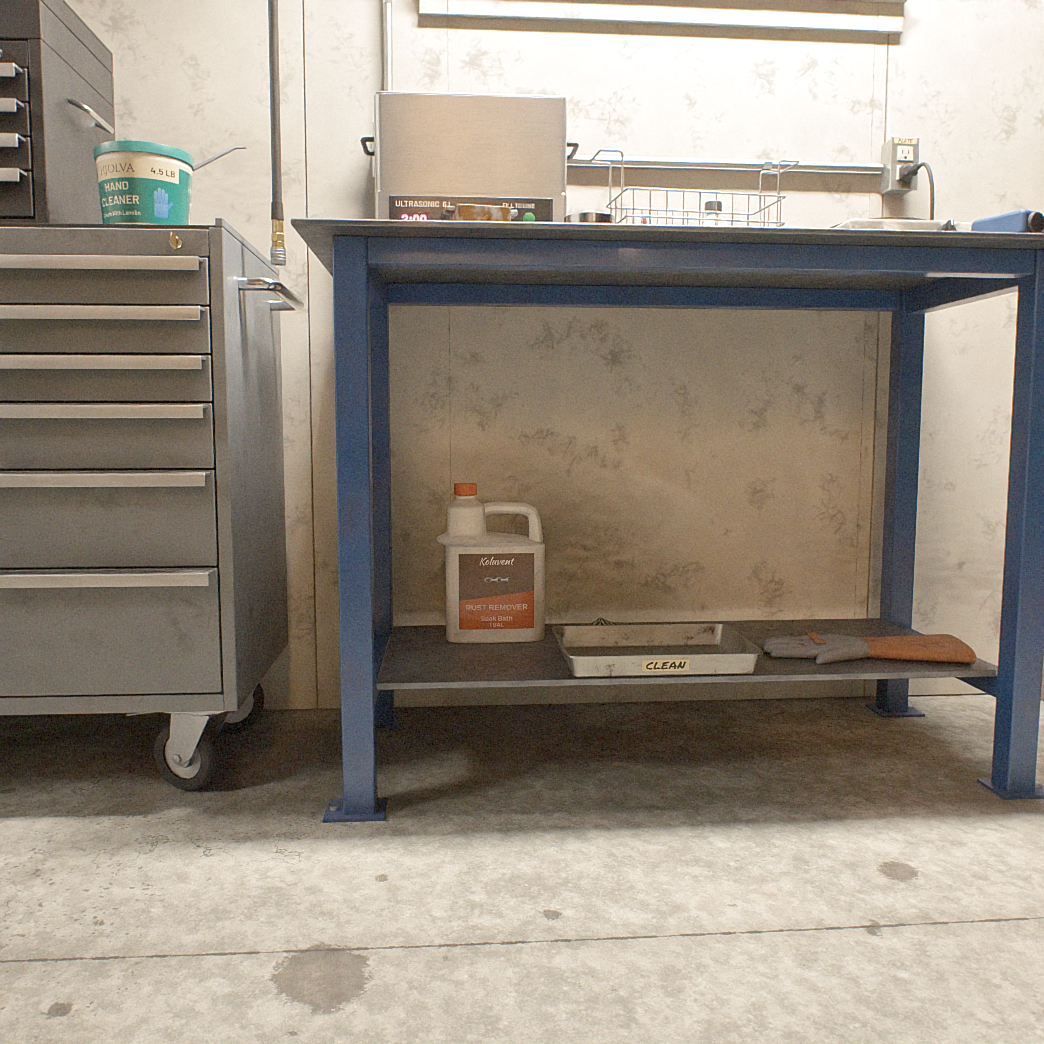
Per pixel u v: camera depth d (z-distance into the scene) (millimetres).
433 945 1069
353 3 1821
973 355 1992
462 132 1540
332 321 1881
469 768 1629
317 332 1881
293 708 1956
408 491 1928
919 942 1073
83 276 1361
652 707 1986
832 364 1970
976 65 1929
